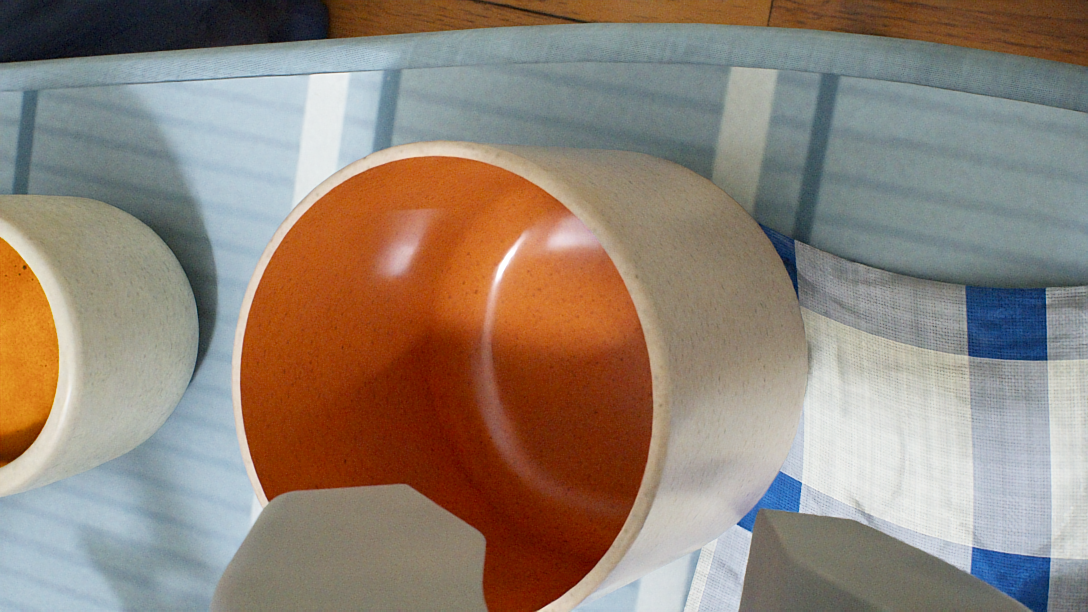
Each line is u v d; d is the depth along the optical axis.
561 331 0.367
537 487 0.370
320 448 0.325
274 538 0.180
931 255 0.338
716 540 0.358
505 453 0.372
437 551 0.177
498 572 0.334
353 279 0.332
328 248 0.317
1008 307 0.330
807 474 0.351
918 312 0.339
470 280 0.371
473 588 0.166
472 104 0.371
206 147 0.397
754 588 0.210
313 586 0.164
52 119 0.412
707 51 0.353
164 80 0.400
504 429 0.373
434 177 0.321
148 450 0.411
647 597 0.368
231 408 0.401
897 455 0.344
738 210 0.335
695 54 0.353
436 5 1.340
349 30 1.370
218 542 0.406
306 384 0.325
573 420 0.367
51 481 0.366
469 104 0.371
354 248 0.325
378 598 0.162
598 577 0.279
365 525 0.186
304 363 0.324
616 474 0.363
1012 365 0.332
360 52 0.382
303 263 0.312
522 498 0.369
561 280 0.366
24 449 0.370
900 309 0.340
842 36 0.348
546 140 0.366
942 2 1.199
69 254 0.353
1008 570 0.338
